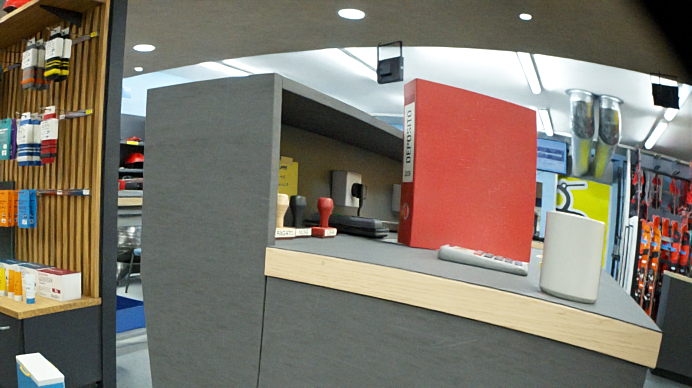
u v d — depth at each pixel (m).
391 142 1.051
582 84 3.451
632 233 3.880
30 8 1.857
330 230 0.878
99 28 1.948
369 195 1.346
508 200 0.828
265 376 0.730
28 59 1.997
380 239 0.966
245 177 0.685
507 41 2.685
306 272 0.647
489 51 3.532
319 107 0.747
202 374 0.813
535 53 2.712
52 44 1.860
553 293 0.476
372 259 0.616
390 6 2.670
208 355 0.797
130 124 6.221
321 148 1.109
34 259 2.563
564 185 6.947
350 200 1.175
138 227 4.974
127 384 2.564
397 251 0.759
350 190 1.165
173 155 0.765
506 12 2.204
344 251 0.682
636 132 4.194
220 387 0.793
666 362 2.807
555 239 0.463
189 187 0.757
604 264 6.700
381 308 0.589
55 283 2.198
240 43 4.085
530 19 2.166
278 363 0.710
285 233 0.775
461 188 0.830
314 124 0.941
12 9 2.007
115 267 2.300
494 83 4.498
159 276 0.837
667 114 2.935
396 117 8.016
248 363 0.746
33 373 1.823
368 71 5.071
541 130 6.020
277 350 0.707
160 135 0.775
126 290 4.688
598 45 2.078
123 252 4.898
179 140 0.751
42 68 2.045
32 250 2.576
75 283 2.225
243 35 3.829
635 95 3.044
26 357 1.988
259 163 0.665
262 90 0.633
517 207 0.830
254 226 0.692
